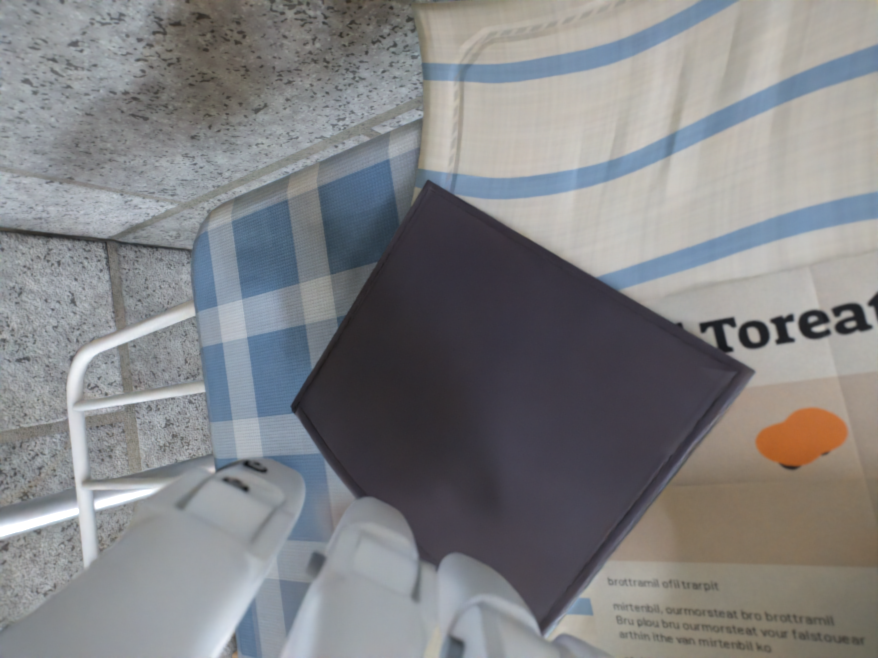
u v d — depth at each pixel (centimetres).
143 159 40.4
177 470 45.2
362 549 6.4
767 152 11.1
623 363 11.4
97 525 53.4
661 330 11.3
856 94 10.4
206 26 26.8
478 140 14.4
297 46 29.5
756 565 11.4
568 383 11.7
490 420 12.0
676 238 12.0
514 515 11.6
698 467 11.9
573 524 11.3
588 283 12.2
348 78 33.6
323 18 27.5
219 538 5.1
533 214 13.7
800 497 11.0
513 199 14.0
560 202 13.4
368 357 14.1
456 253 13.7
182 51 28.4
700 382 10.8
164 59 28.9
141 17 25.5
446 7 15.1
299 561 18.5
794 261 10.9
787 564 11.1
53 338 52.6
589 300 12.0
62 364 52.9
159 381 61.2
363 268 16.7
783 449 11.1
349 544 6.4
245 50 29.1
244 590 5.0
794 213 10.9
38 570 48.6
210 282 20.6
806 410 10.9
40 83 29.3
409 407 12.9
